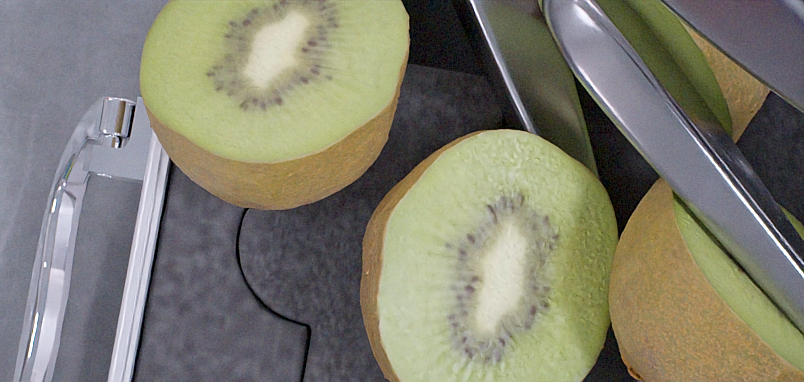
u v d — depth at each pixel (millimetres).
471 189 355
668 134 332
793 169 394
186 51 359
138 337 393
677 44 341
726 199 333
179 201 393
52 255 426
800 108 295
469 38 387
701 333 332
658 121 332
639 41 335
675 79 338
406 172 393
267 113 349
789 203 393
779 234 334
